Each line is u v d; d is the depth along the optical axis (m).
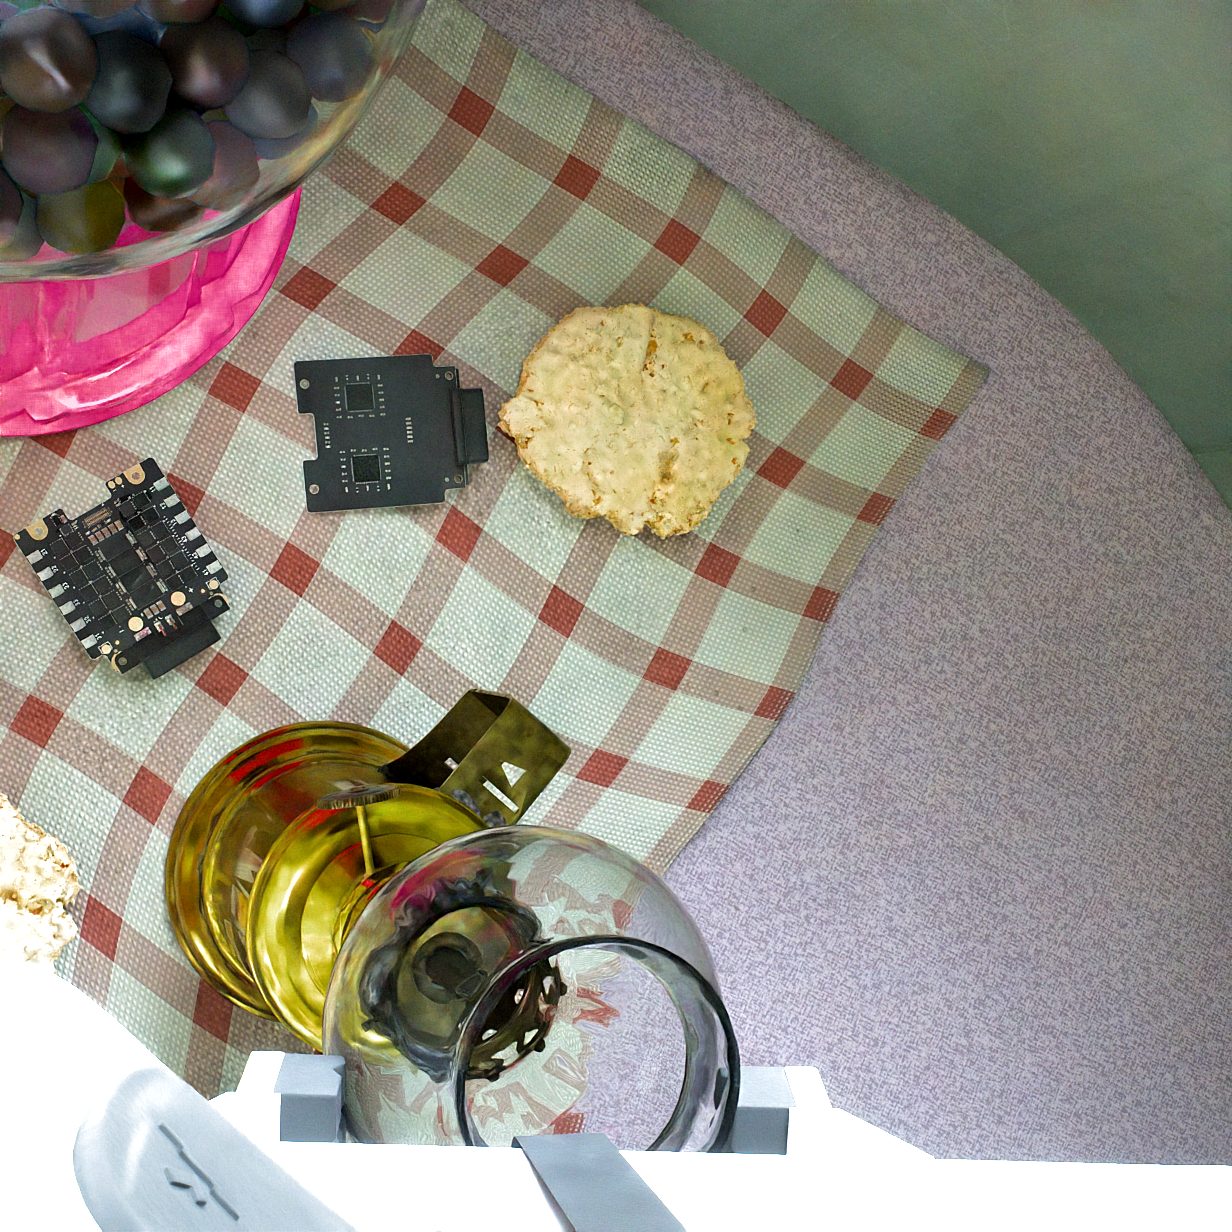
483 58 0.486
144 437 0.455
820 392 0.516
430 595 0.479
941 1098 0.528
